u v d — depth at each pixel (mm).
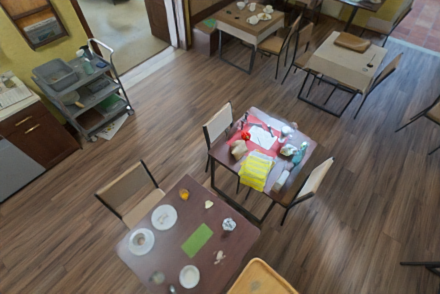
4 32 1958
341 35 2924
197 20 3752
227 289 1927
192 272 1346
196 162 2656
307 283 1964
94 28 4374
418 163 2708
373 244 2163
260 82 3526
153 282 1321
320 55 2703
